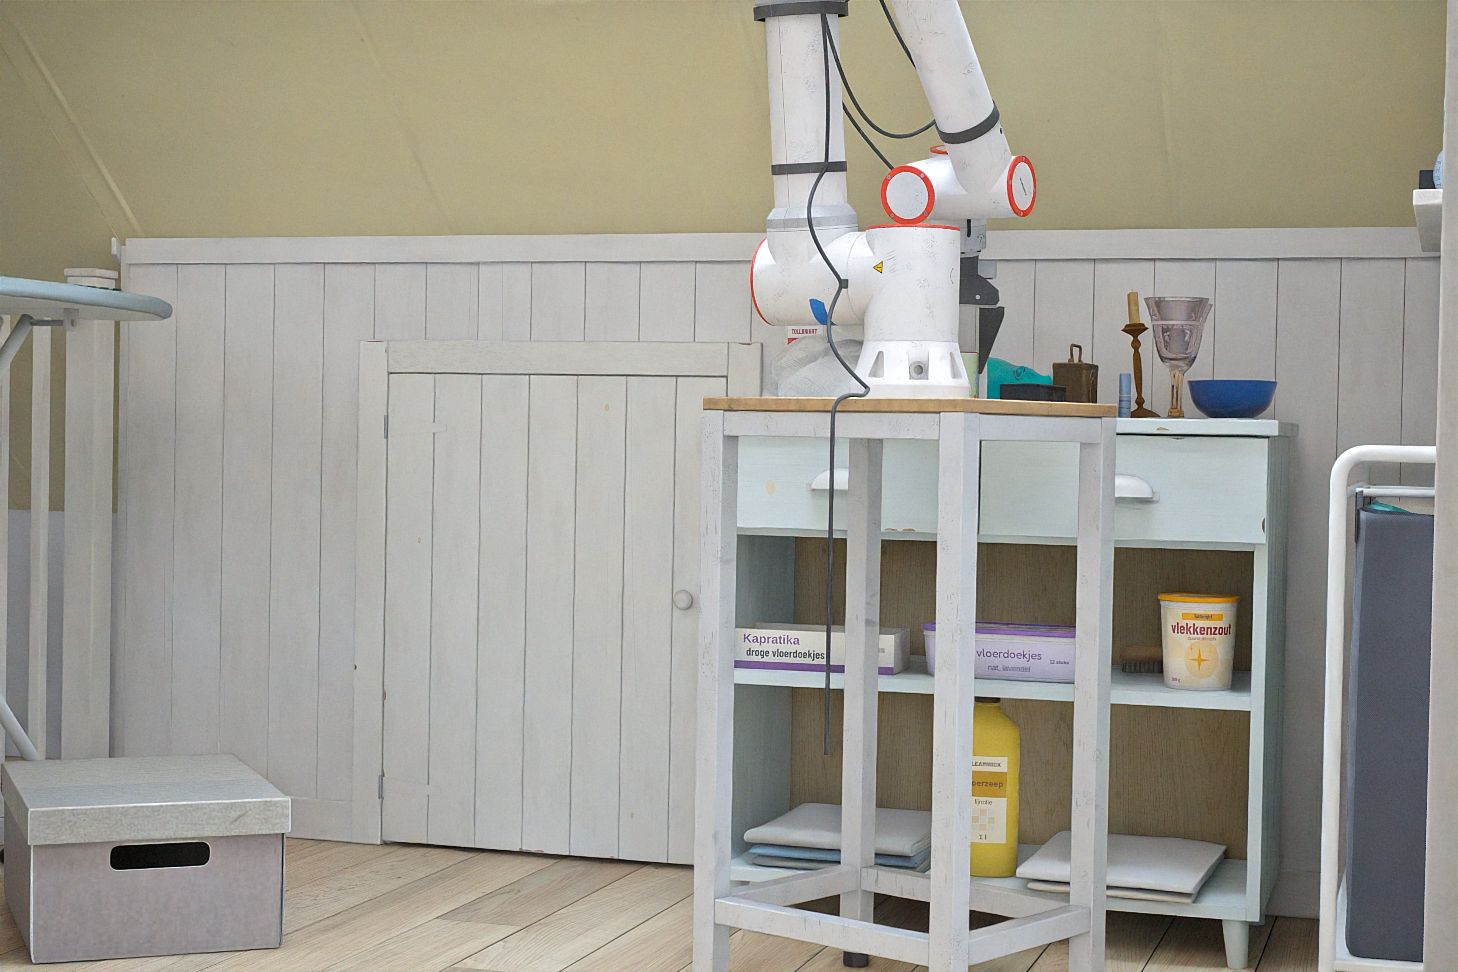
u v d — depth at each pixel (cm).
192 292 400.0
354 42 352.4
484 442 382.1
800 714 362.5
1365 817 267.4
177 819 303.9
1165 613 315.2
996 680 321.6
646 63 343.1
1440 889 92.5
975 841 324.5
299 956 306.4
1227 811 342.6
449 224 381.5
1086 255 351.4
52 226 404.2
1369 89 318.4
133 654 404.6
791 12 279.8
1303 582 343.7
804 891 295.9
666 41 338.7
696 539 371.1
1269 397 330.0
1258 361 345.2
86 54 367.1
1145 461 307.9
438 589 385.1
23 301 315.6
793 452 322.7
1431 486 338.0
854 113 342.4
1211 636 311.8
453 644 384.4
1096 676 280.6
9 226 406.8
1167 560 344.8
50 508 480.0
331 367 392.1
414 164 371.7
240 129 373.7
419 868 369.1
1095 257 351.0
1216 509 305.1
